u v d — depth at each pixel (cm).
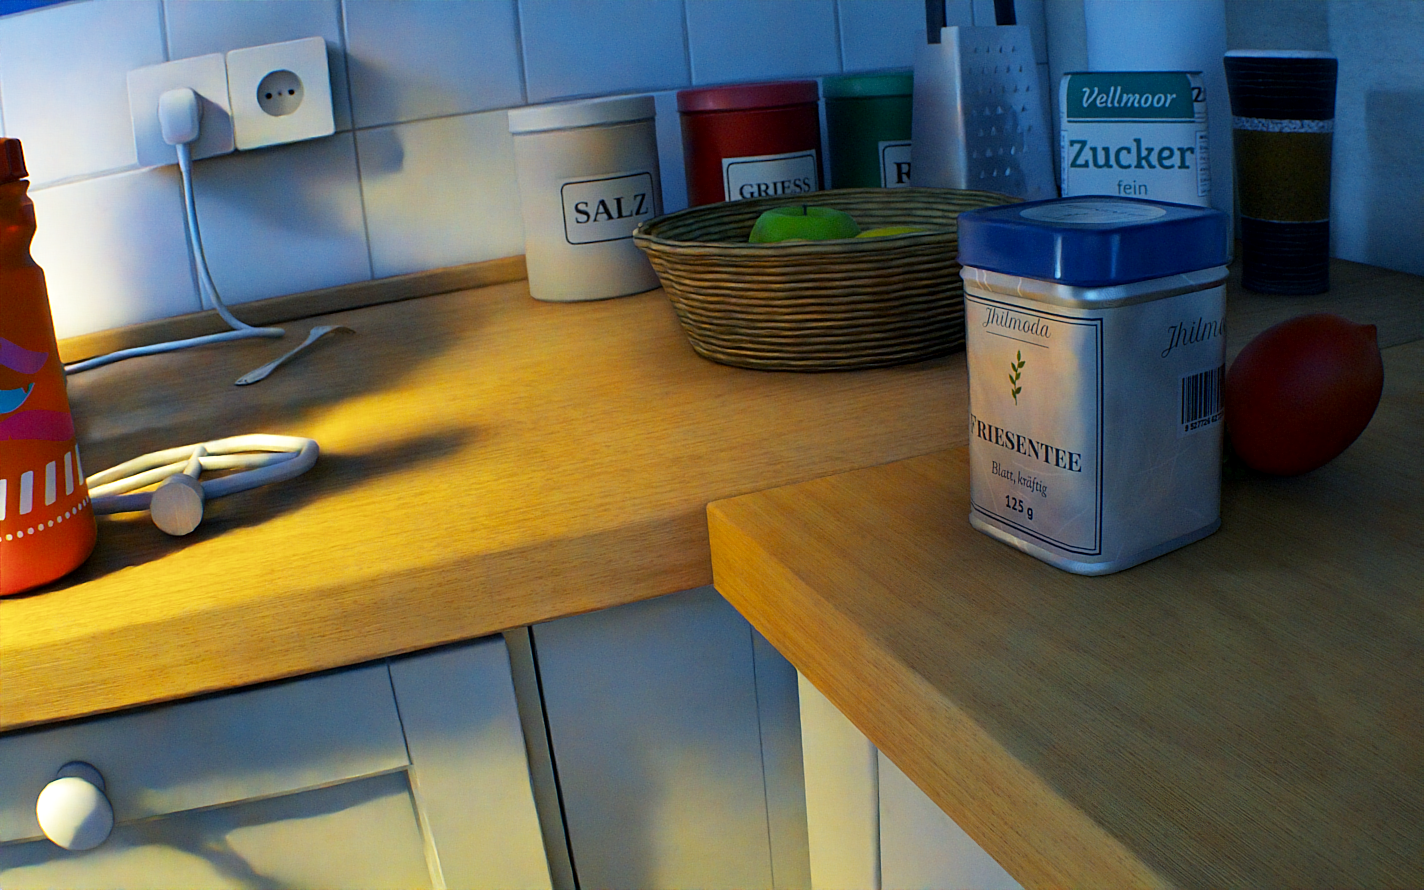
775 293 63.4
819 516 46.2
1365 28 79.8
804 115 93.8
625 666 54.1
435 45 98.1
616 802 55.8
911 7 112.5
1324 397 40.5
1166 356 37.5
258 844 48.5
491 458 56.8
